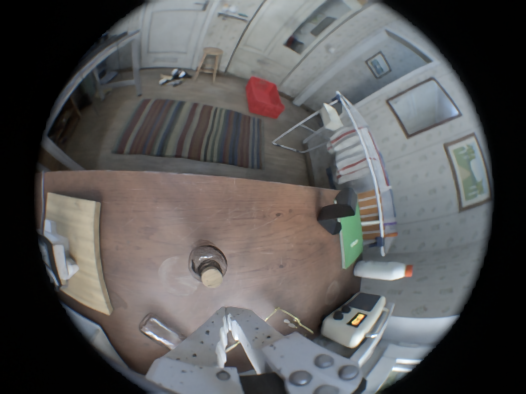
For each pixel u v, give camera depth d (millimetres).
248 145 1266
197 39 674
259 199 225
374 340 111
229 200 200
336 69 1112
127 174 127
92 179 89
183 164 936
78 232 53
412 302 163
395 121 647
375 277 260
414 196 576
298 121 1818
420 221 515
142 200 136
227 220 191
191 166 966
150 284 113
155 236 136
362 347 109
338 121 691
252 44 912
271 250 215
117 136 633
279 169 1397
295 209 259
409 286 253
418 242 502
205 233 172
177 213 159
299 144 1673
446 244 267
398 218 691
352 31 463
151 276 118
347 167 700
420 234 499
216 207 188
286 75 1424
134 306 86
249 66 1255
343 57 886
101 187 99
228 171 1116
